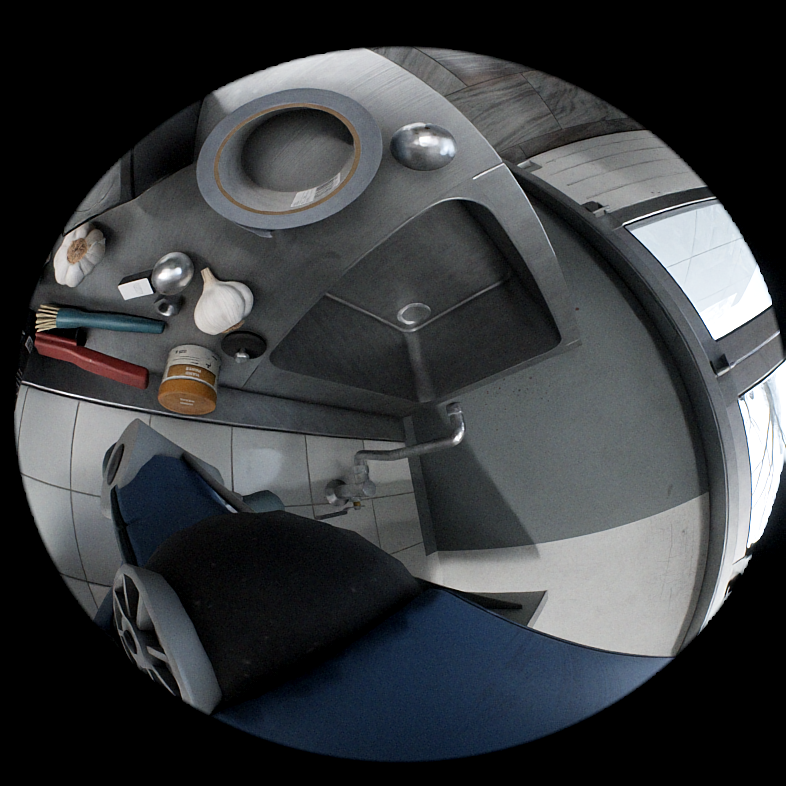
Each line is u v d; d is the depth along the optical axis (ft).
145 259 0.401
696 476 0.838
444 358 2.045
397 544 1.808
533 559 1.548
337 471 1.707
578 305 1.640
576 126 0.950
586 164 1.238
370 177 0.340
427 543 2.073
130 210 0.216
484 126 1.392
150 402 0.896
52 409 0.360
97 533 0.423
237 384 1.285
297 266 0.674
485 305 1.840
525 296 1.597
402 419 2.407
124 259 0.346
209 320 0.572
